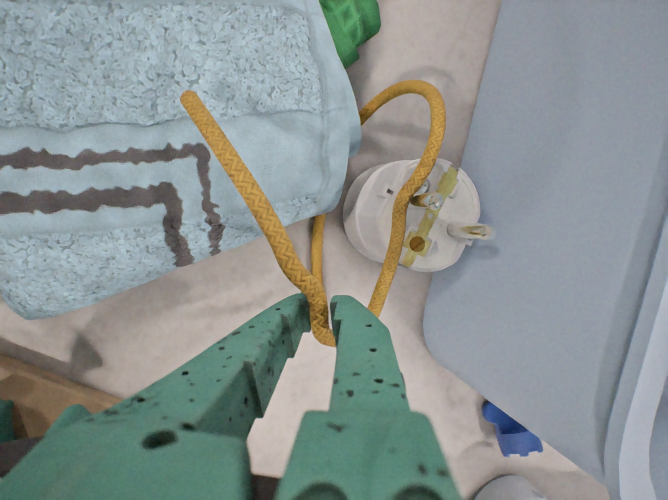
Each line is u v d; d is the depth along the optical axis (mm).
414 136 202
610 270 116
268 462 203
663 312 96
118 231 135
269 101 136
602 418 109
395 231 150
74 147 124
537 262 142
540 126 155
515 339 145
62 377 172
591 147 131
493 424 236
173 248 145
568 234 132
